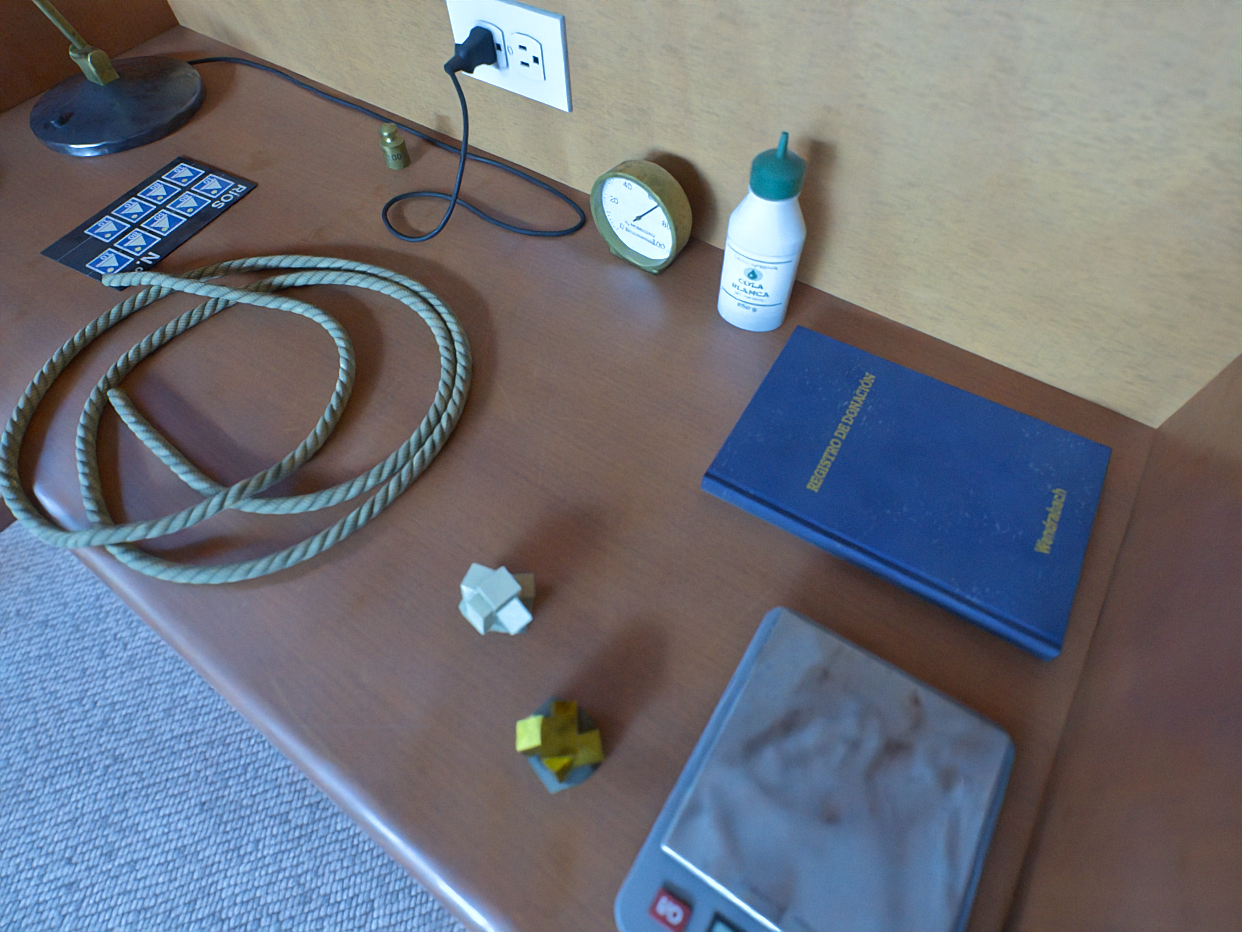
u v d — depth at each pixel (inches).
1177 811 9.30
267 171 25.42
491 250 22.48
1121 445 17.41
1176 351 15.95
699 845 11.83
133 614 47.53
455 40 22.19
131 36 30.92
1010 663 14.48
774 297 18.81
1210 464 13.74
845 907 11.26
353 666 14.95
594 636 15.13
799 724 12.87
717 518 16.66
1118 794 10.79
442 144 25.73
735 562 16.00
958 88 14.70
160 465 18.14
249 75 29.41
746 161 19.18
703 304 20.74
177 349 20.49
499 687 14.59
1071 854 11.14
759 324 19.72
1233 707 9.33
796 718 12.93
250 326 20.92
